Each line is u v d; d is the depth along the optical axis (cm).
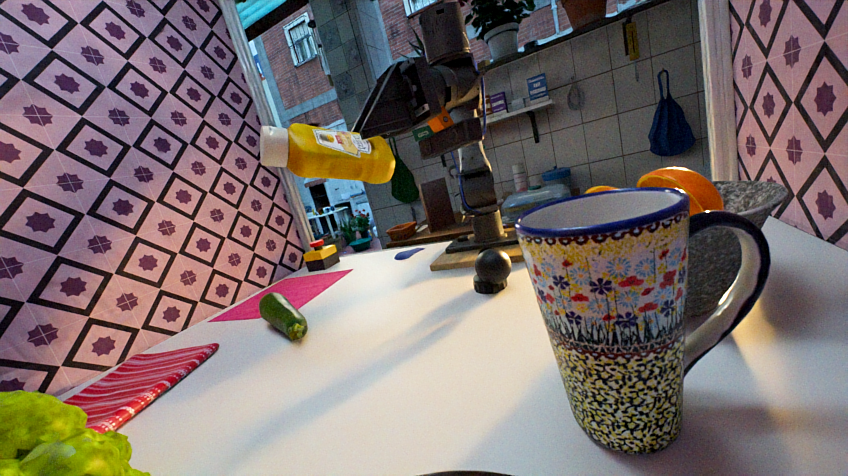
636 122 158.6
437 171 207.8
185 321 72.8
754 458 18.7
